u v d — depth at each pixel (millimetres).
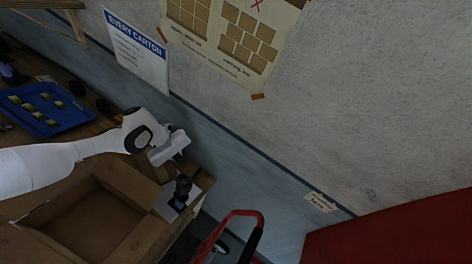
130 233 650
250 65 528
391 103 414
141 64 775
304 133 577
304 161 647
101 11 717
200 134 881
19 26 1155
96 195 802
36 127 918
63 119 981
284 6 403
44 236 647
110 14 690
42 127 926
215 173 1043
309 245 840
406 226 502
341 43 394
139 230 657
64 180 684
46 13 921
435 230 443
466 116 373
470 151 403
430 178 472
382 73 390
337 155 564
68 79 1155
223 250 1390
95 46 883
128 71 871
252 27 463
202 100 728
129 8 636
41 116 928
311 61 443
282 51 463
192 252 1440
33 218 639
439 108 382
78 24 830
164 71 727
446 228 429
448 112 380
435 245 427
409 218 508
